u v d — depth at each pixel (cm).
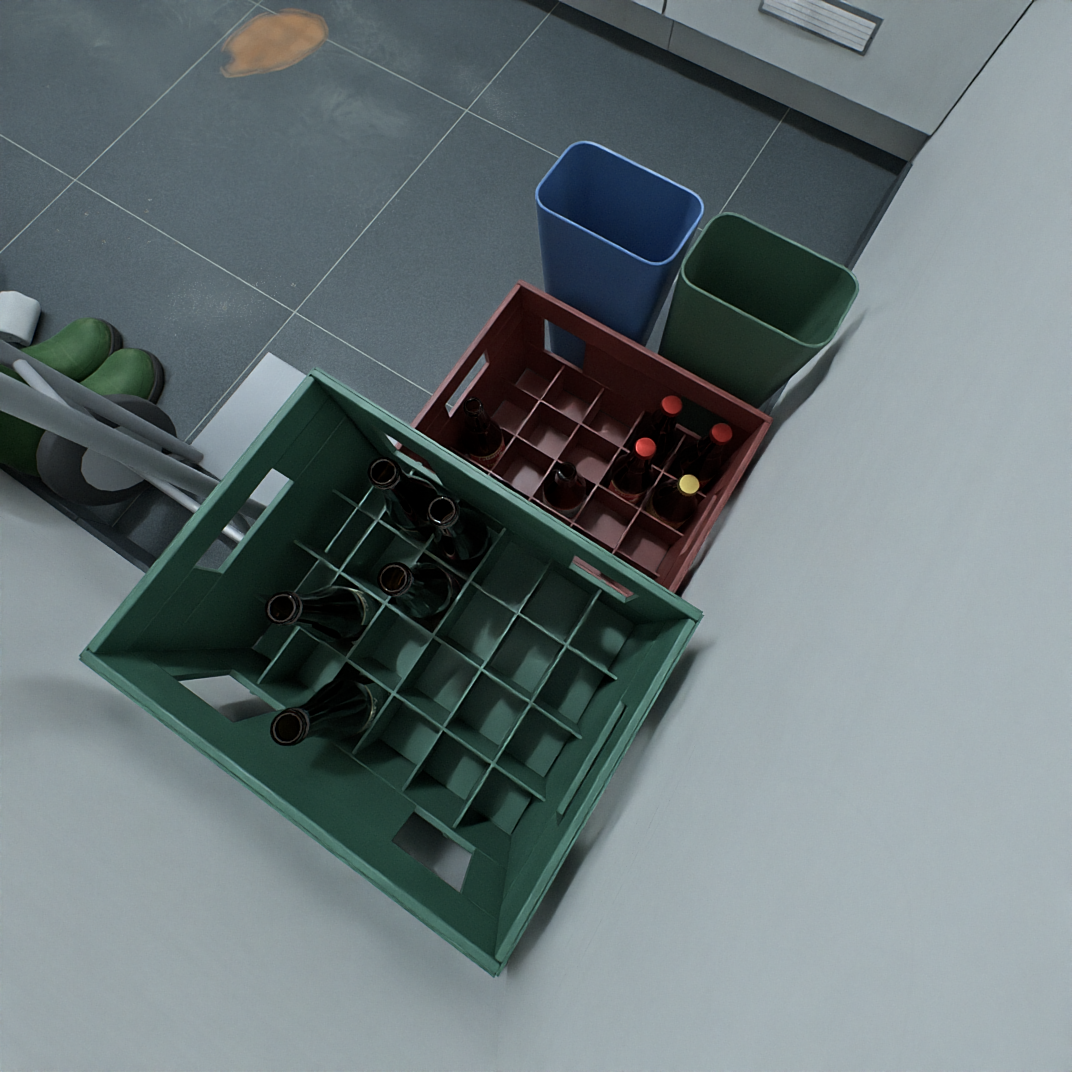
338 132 111.5
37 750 35.3
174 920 29.9
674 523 81.2
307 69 115.8
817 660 25.3
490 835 54.4
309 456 50.6
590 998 27.2
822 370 66.7
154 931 28.5
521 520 46.9
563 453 86.3
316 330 100.0
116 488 84.9
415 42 117.6
